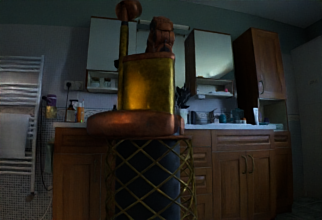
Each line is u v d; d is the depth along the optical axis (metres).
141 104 0.818
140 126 0.708
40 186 1.545
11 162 1.437
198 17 2.181
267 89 1.821
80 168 1.180
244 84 1.994
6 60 1.548
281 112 1.909
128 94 0.843
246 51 1.969
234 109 2.082
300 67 2.276
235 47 2.165
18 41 1.686
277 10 2.256
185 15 2.146
